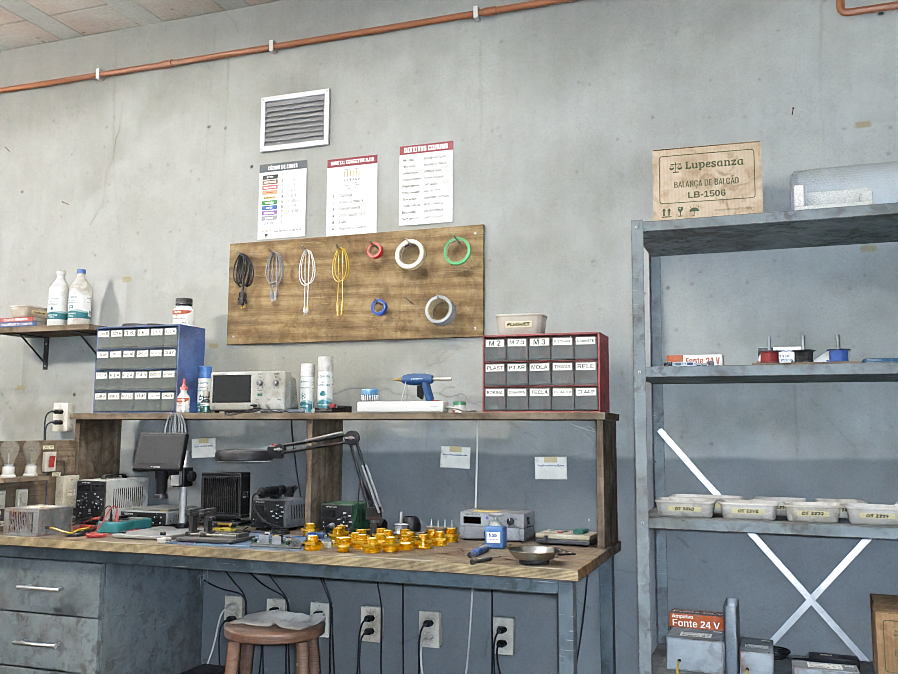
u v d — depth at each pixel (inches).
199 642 128.05
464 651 119.74
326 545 103.05
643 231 101.40
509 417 108.43
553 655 115.59
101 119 151.36
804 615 105.90
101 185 149.86
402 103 131.76
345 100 135.19
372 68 134.15
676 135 117.17
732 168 100.57
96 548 108.38
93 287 148.17
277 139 138.12
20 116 157.80
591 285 118.99
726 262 113.25
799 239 105.02
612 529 108.59
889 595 100.27
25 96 157.89
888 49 109.32
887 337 105.96
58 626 111.54
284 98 138.36
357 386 129.43
